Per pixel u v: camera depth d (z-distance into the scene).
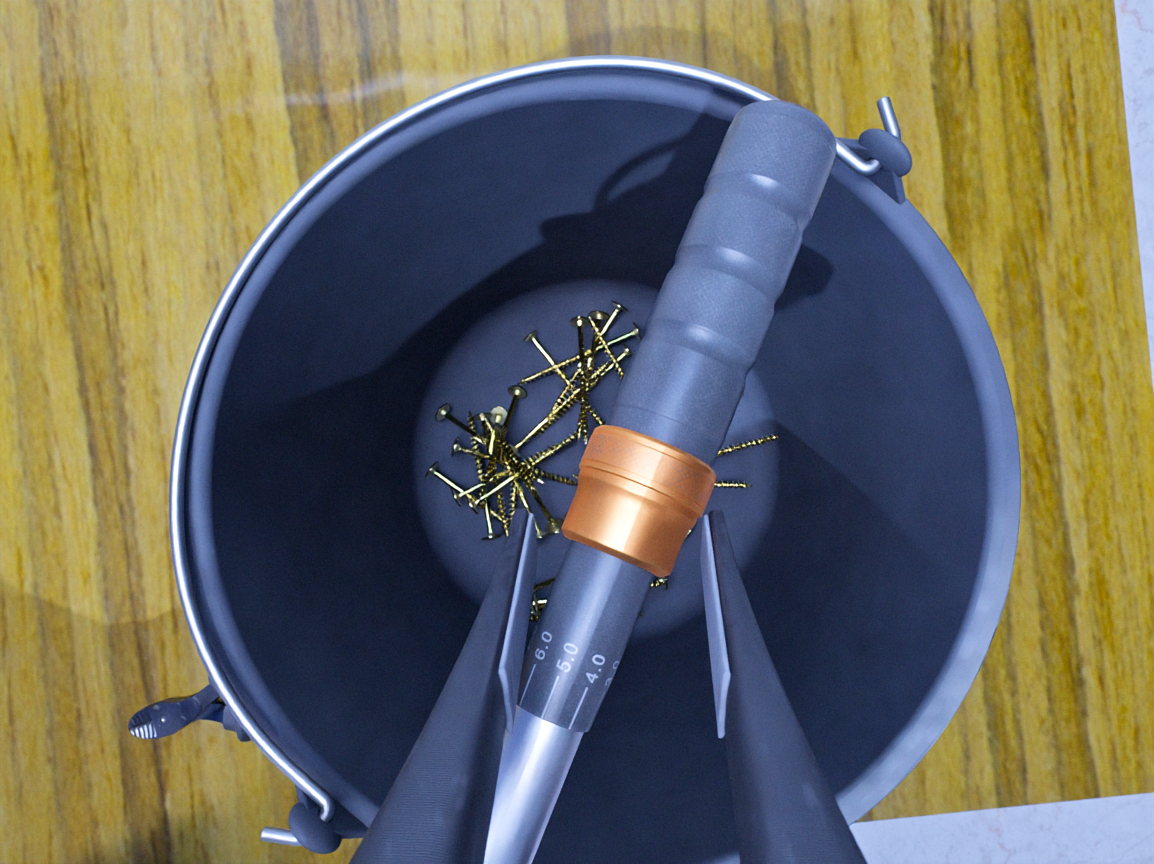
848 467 0.406
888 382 0.344
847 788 0.277
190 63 0.540
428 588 0.474
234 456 0.294
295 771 0.262
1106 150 0.539
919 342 0.305
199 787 0.542
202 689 0.529
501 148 0.307
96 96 0.540
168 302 0.541
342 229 0.297
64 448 0.541
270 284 0.279
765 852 0.104
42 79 0.540
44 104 0.540
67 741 0.542
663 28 0.539
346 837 0.266
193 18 0.539
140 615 0.542
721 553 0.156
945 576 0.298
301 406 0.346
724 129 0.284
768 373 0.496
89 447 0.541
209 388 0.274
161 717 0.531
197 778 0.542
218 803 0.542
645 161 0.329
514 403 0.519
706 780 0.330
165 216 0.540
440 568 0.512
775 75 0.539
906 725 0.278
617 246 0.449
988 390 0.274
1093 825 0.542
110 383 0.541
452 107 0.273
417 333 0.448
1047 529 0.540
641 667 0.475
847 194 0.280
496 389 0.532
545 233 0.420
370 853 0.104
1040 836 0.543
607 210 0.393
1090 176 0.539
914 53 0.539
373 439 0.446
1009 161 0.539
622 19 0.539
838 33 0.539
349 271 0.327
